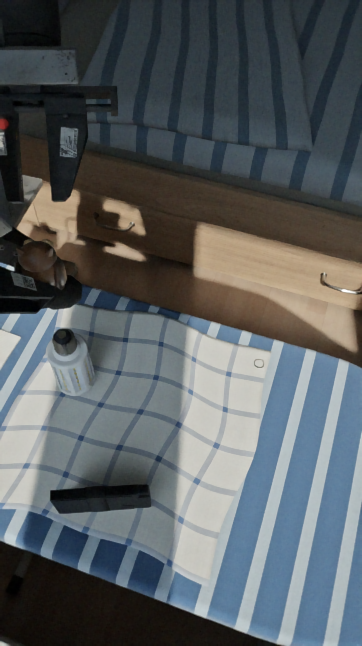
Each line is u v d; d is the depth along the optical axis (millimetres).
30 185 928
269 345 785
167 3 1838
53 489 673
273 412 730
